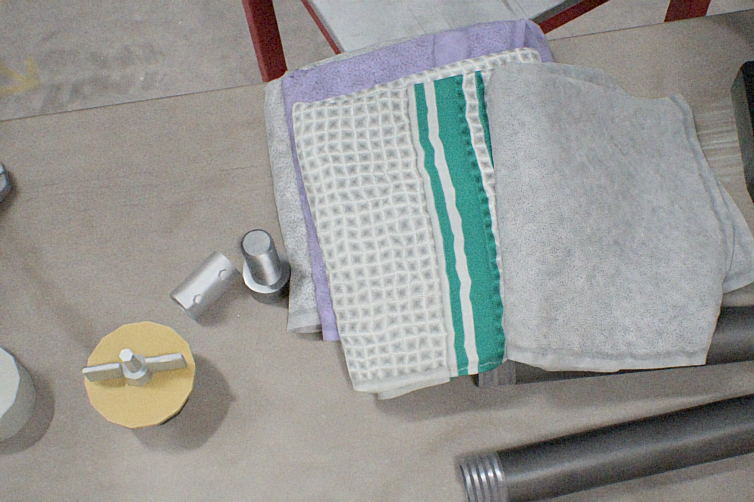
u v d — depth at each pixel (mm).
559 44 856
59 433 766
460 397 765
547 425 756
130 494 750
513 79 719
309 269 766
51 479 756
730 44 851
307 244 769
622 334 724
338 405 766
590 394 762
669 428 721
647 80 843
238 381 774
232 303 794
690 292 735
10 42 1874
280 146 799
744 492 736
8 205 826
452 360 721
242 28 1868
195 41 1863
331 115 735
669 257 747
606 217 732
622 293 728
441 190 724
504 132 718
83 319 794
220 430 763
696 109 833
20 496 752
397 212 719
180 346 744
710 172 805
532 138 713
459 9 965
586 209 723
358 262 716
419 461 751
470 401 763
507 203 711
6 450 764
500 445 752
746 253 777
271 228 813
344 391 769
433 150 735
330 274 724
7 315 797
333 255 721
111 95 1833
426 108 742
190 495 748
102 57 1858
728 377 763
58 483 755
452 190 724
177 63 1850
